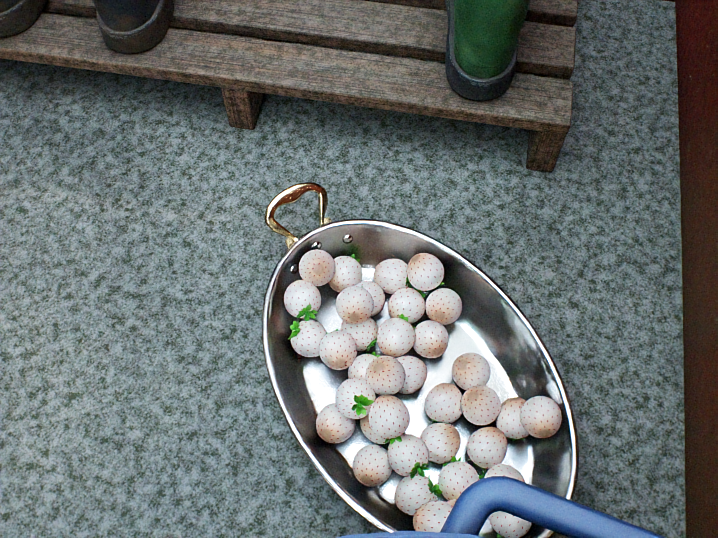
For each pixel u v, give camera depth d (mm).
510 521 626
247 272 795
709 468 643
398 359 716
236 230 819
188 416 724
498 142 871
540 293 782
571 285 786
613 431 714
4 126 887
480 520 353
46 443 713
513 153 863
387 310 771
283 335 741
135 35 794
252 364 748
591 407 725
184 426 720
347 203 834
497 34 709
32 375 744
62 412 726
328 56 816
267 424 720
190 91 909
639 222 820
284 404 672
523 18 712
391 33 831
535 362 709
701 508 646
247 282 790
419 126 882
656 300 777
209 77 807
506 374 737
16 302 781
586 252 804
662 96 901
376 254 785
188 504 686
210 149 869
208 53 819
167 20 828
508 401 695
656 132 876
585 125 881
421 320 766
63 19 845
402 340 711
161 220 825
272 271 796
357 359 715
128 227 822
